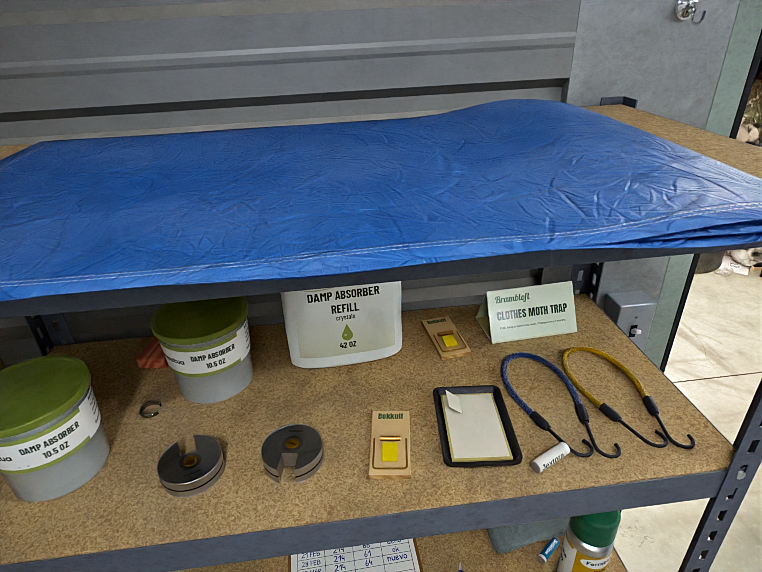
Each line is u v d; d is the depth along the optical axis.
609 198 0.366
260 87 0.686
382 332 0.713
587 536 0.715
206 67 0.666
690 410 0.626
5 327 0.836
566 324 0.778
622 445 0.582
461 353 0.736
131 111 0.694
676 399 0.643
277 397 0.679
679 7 0.691
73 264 0.324
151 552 0.501
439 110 0.746
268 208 0.400
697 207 0.338
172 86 0.672
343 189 0.433
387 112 0.740
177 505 0.536
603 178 0.395
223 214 0.393
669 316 0.975
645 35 0.711
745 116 3.600
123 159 0.557
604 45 0.711
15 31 0.621
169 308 0.675
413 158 0.508
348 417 0.640
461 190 0.417
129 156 0.568
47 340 0.796
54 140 0.698
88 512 0.533
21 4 0.624
